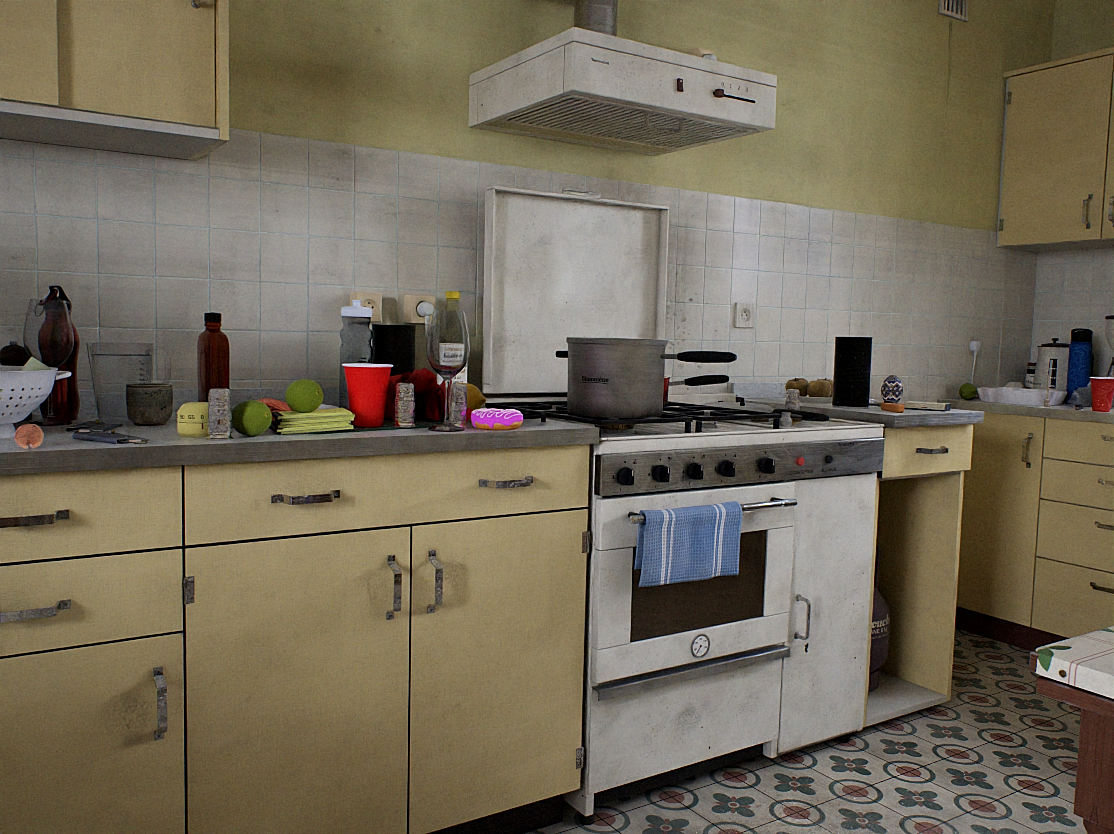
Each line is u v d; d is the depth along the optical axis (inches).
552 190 99.66
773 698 91.25
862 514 96.15
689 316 111.37
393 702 69.26
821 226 122.20
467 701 72.68
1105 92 128.36
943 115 133.74
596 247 99.68
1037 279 149.54
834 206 123.19
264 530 63.01
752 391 117.09
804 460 89.78
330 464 65.11
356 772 68.12
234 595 62.28
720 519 81.20
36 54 63.89
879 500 115.41
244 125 82.10
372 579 67.53
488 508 72.25
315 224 86.23
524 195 94.42
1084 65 130.60
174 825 61.42
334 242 87.34
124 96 67.73
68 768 57.68
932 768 93.88
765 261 117.32
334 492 65.28
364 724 68.15
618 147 101.85
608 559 77.98
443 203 92.97
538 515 74.80
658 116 86.81
